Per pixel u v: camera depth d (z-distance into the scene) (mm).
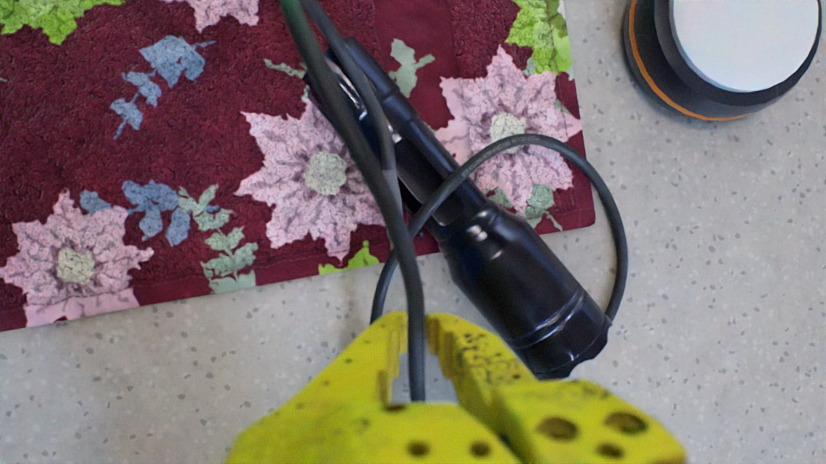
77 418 219
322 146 225
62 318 214
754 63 215
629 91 247
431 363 237
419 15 230
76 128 214
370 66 198
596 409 75
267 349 228
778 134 256
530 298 197
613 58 245
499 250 196
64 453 219
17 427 216
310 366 230
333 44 175
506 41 235
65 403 218
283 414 94
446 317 140
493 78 234
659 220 249
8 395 216
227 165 220
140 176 217
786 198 257
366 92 187
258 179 221
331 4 225
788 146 257
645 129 248
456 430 71
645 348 249
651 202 249
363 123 197
